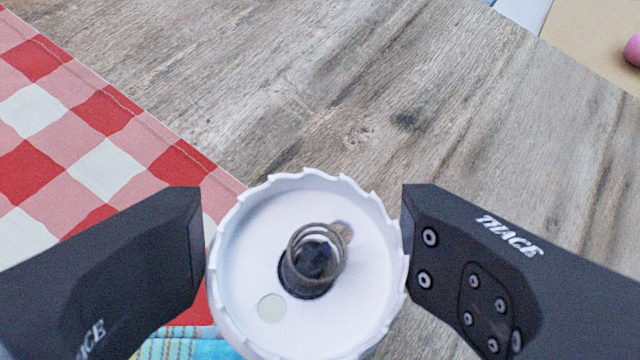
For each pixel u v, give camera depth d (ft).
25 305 0.252
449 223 0.353
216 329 0.737
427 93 1.219
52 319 0.240
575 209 1.135
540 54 1.440
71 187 0.847
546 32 2.188
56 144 0.883
